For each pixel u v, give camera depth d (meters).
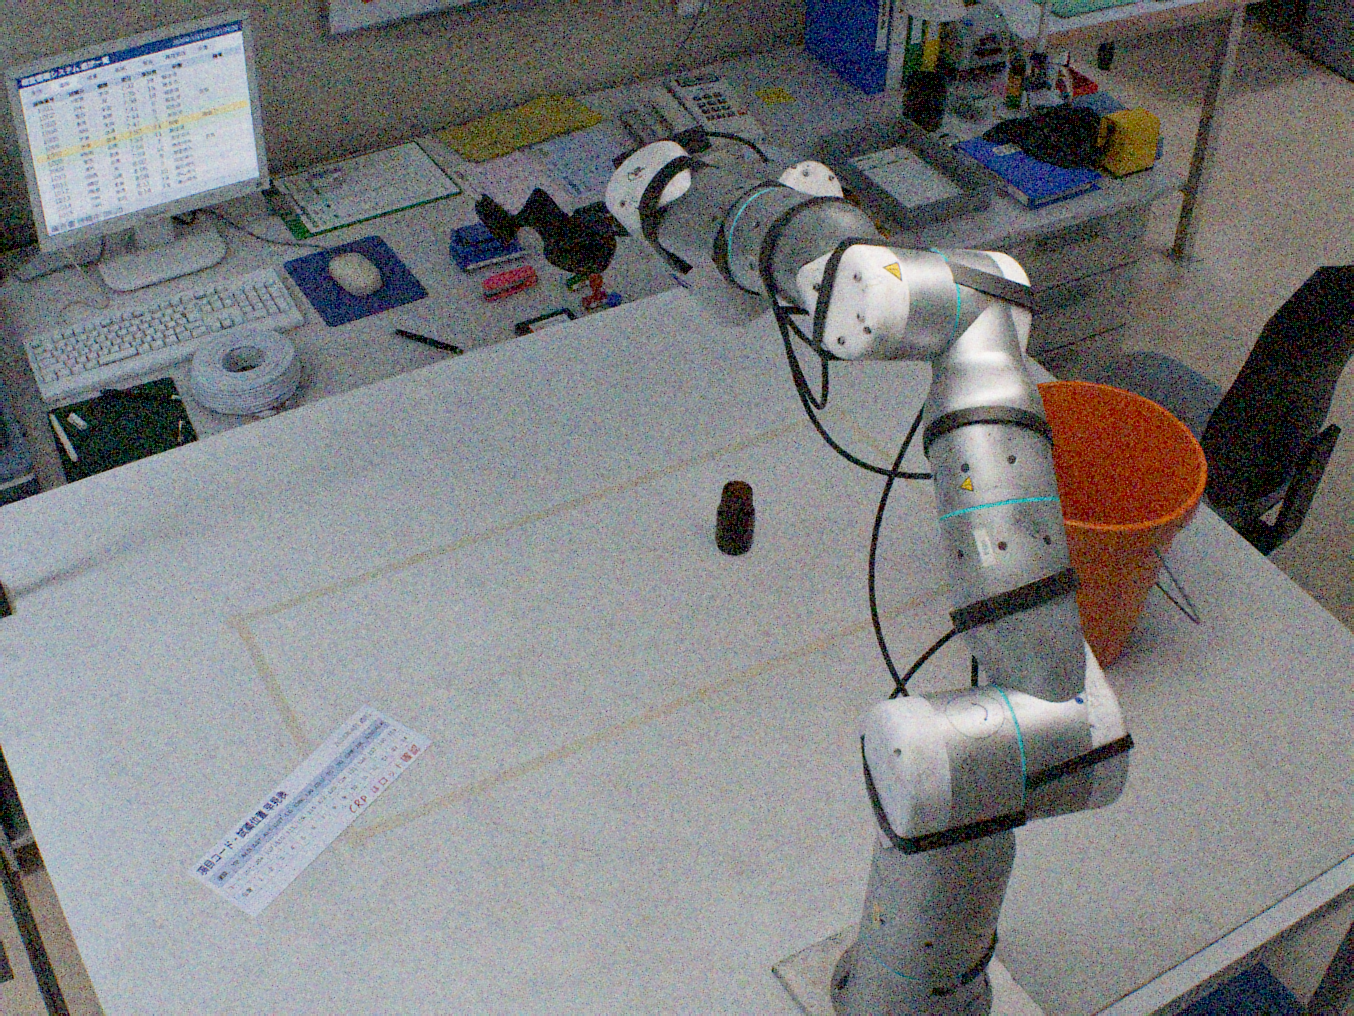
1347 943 2.172
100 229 2.756
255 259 2.886
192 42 2.644
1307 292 2.449
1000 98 3.402
